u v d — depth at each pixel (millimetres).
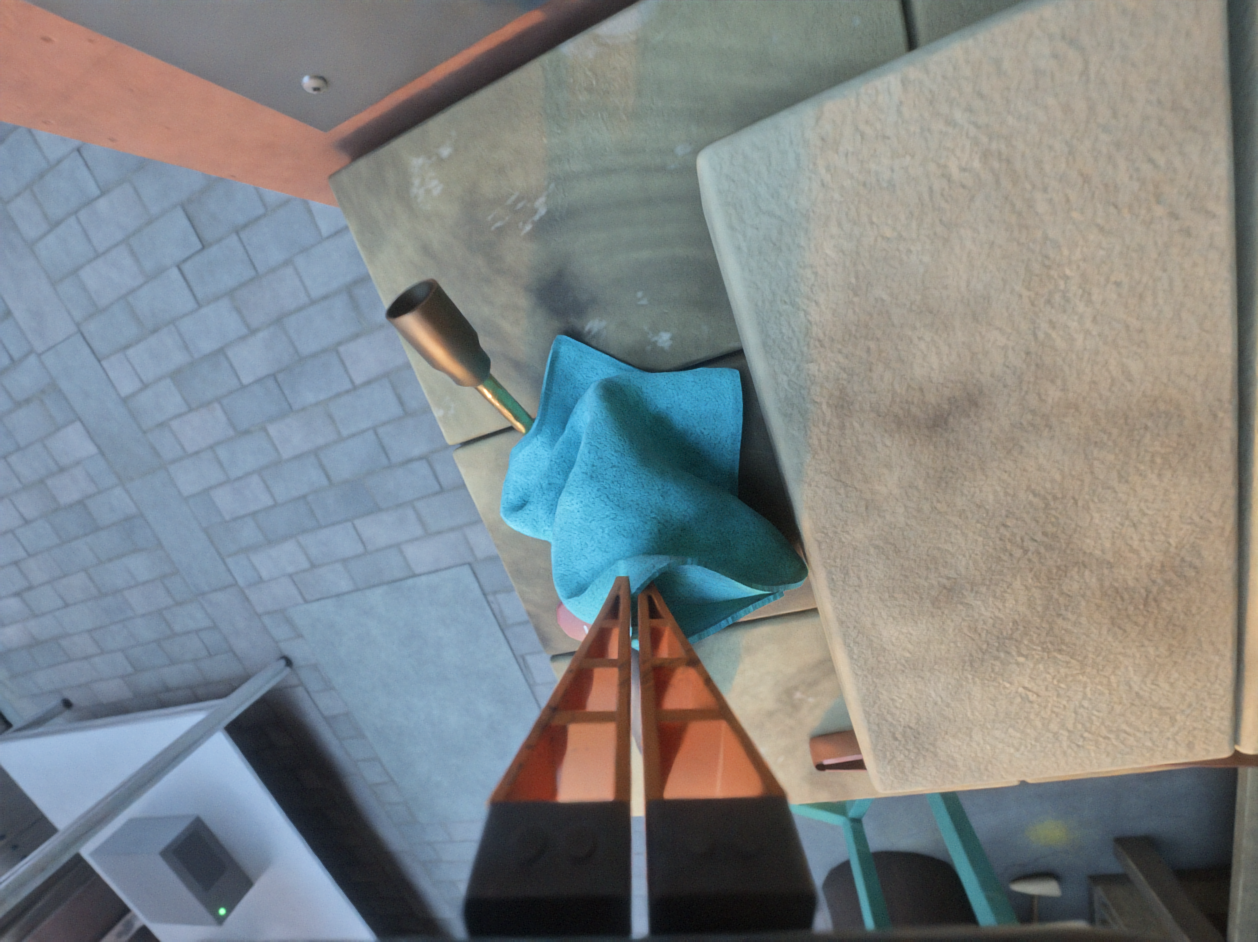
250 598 1435
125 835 1480
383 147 191
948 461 132
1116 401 120
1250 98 100
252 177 200
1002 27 100
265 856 1480
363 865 1827
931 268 117
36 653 1747
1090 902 1253
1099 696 147
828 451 136
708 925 58
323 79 158
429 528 1232
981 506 134
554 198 186
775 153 115
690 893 56
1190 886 1145
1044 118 104
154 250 1103
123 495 1385
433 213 196
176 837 1404
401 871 1791
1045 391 122
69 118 138
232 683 1588
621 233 186
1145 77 98
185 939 1814
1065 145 105
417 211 196
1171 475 123
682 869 59
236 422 1226
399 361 1089
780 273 123
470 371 153
